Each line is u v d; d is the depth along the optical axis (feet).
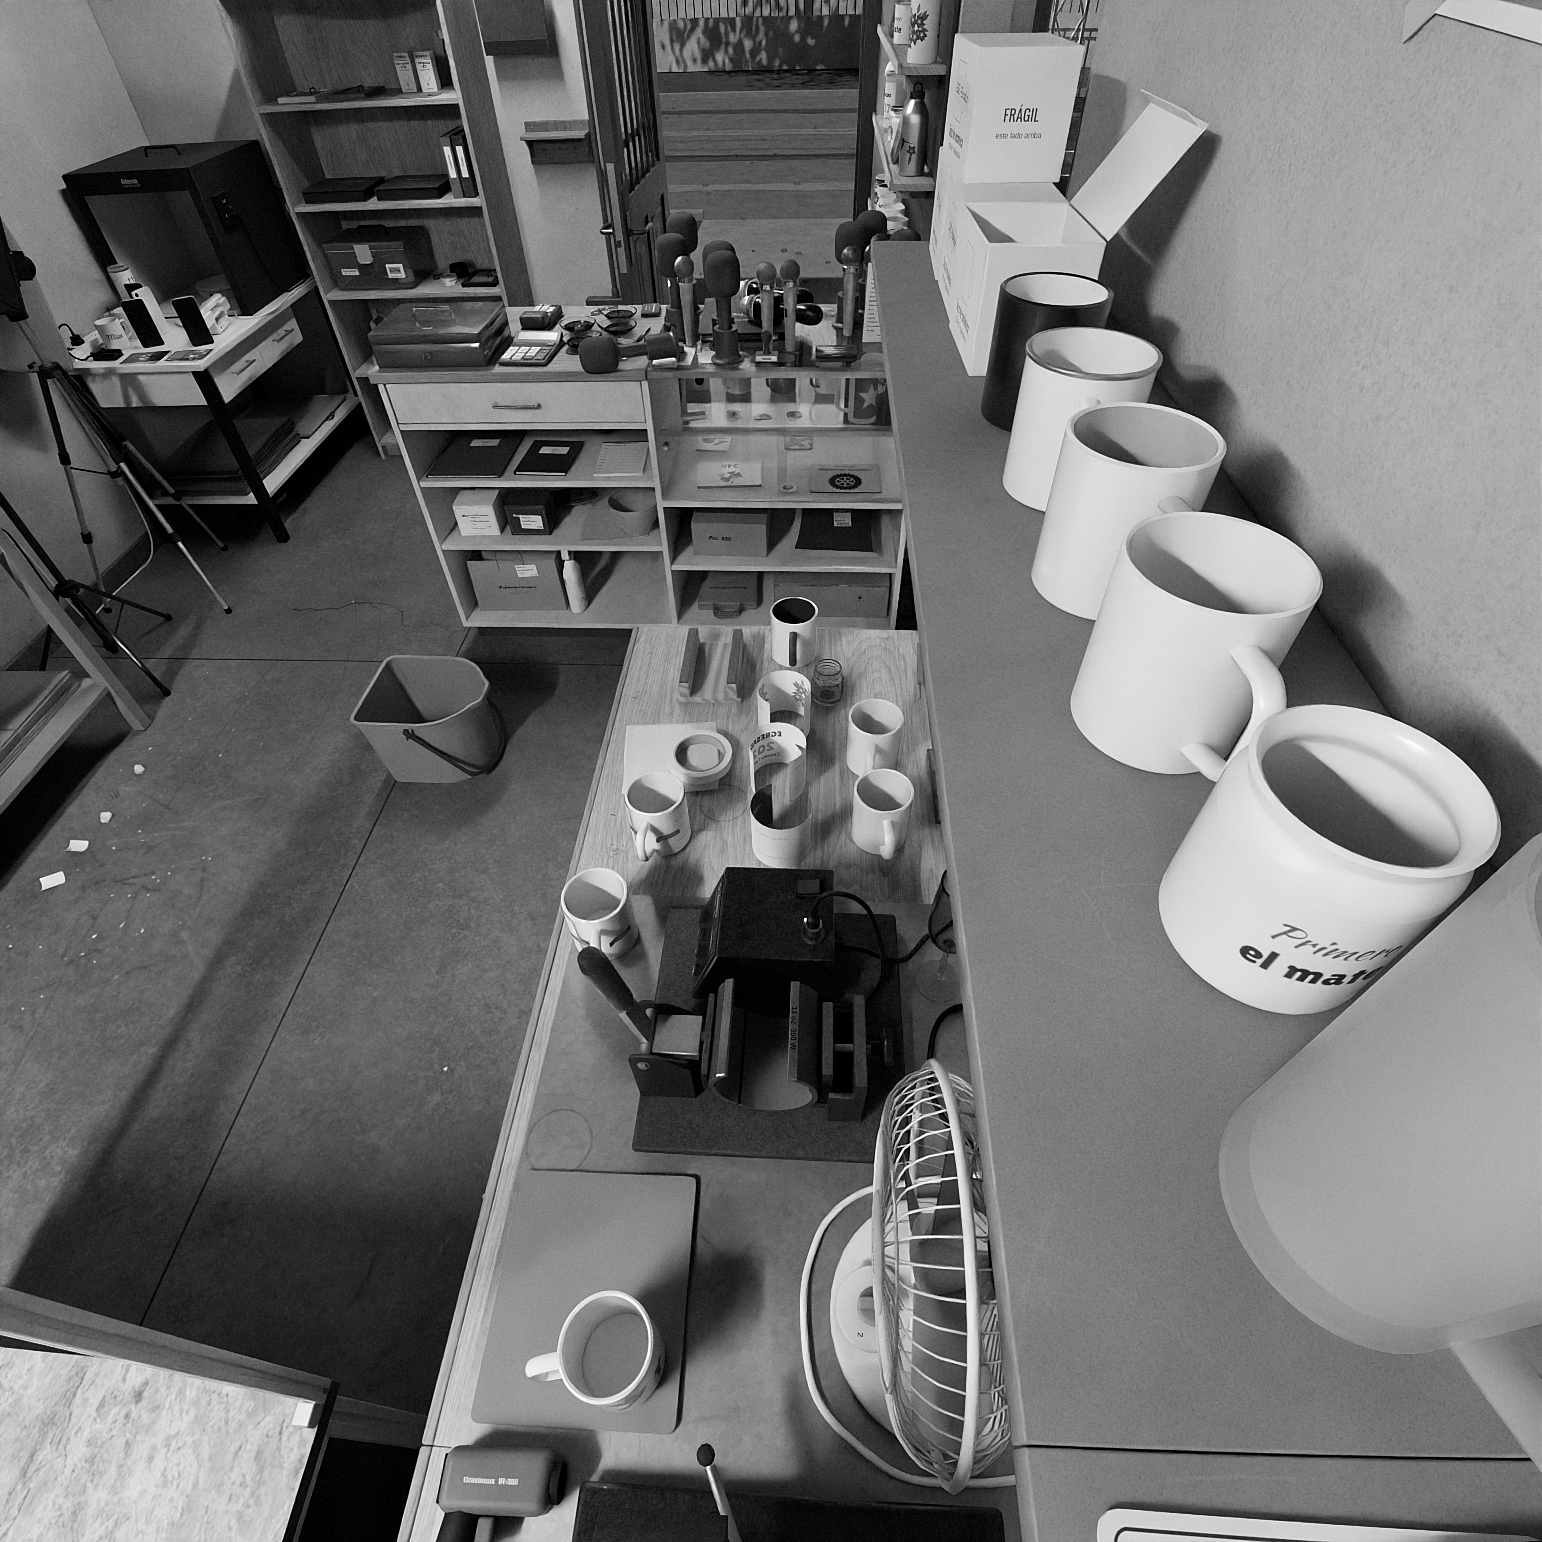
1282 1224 0.754
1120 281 2.650
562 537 8.533
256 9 9.278
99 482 10.114
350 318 11.574
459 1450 2.220
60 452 8.760
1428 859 0.919
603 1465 2.291
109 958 6.670
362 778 8.018
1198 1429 0.724
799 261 19.326
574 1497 2.242
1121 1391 0.746
